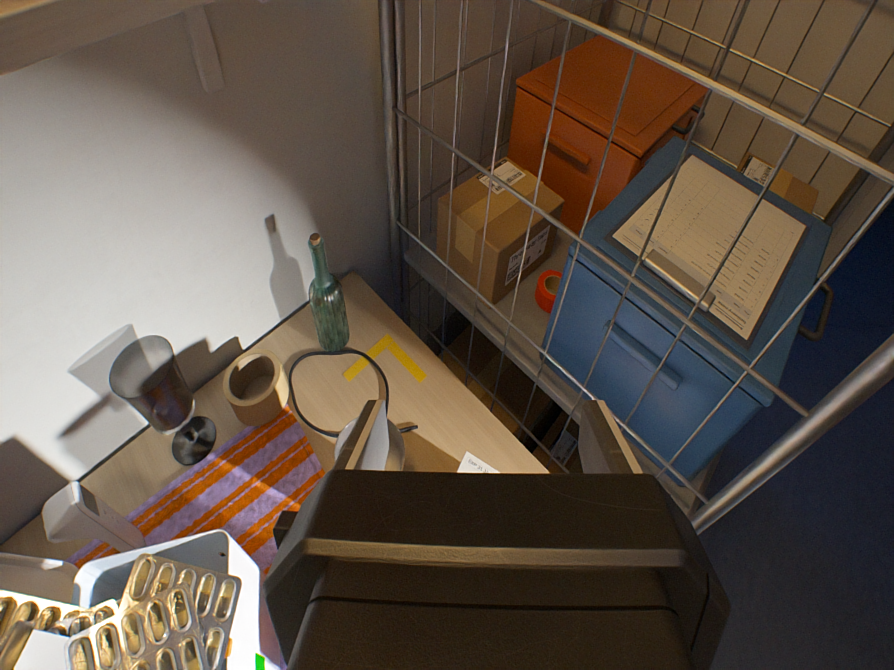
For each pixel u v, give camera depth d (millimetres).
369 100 708
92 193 467
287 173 658
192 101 502
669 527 93
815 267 587
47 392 530
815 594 1373
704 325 514
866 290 2208
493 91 952
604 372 642
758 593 1374
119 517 528
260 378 730
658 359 553
